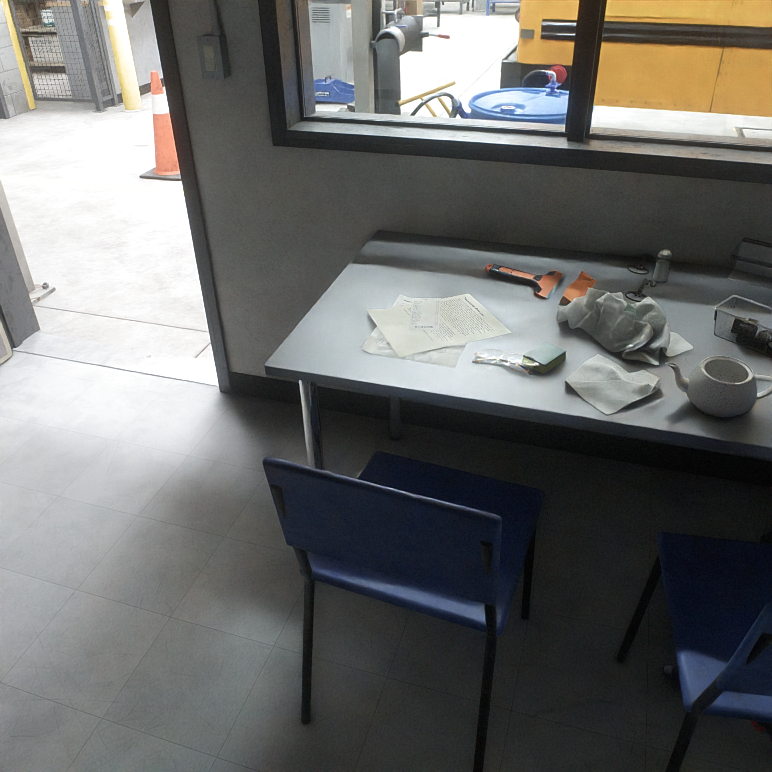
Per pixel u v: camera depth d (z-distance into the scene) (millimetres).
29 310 3107
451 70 8131
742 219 1823
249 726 1609
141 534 2119
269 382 2645
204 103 2108
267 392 2676
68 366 2922
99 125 6345
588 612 1853
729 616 1287
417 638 1799
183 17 1981
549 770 1510
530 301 1735
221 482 2308
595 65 1811
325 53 7393
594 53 1763
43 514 2197
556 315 1673
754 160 1735
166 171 4980
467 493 1577
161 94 4758
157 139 4890
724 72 3549
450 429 2503
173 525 2149
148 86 7469
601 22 1753
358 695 1669
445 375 1469
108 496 2261
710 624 1273
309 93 2168
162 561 2029
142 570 2002
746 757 1518
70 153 5602
